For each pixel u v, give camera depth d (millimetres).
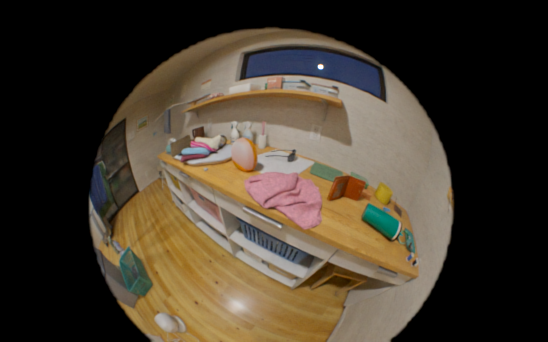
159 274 764
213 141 688
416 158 309
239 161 567
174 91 894
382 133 431
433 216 180
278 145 904
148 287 548
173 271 862
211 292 825
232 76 598
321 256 465
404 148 360
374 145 520
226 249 1132
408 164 391
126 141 774
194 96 883
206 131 1164
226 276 977
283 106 682
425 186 293
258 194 445
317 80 428
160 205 1494
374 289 509
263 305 809
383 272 290
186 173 630
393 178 535
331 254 430
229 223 835
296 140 811
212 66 503
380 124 402
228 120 955
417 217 372
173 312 511
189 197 1084
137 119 722
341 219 425
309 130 718
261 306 800
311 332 575
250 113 825
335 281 978
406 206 530
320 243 428
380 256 297
